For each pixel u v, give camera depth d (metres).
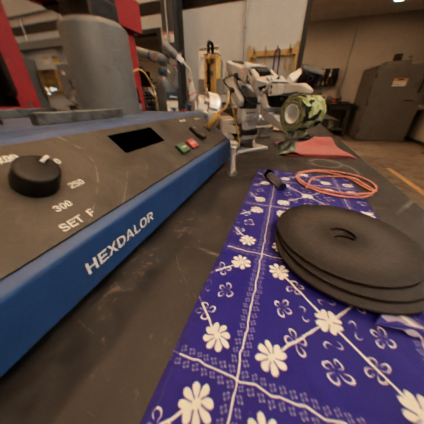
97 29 0.285
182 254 0.189
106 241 0.146
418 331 0.120
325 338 0.121
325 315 0.134
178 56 2.375
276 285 0.156
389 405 0.095
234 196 0.302
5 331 0.095
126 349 0.117
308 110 0.309
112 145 0.198
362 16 5.176
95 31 0.285
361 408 0.094
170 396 0.098
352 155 0.516
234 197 0.299
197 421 0.090
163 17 3.351
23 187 0.117
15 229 0.110
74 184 0.147
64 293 0.121
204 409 0.094
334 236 0.195
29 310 0.104
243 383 0.102
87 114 0.250
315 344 0.118
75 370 0.108
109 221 0.148
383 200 0.287
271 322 0.130
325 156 0.496
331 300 0.144
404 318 0.129
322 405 0.095
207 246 0.199
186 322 0.131
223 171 0.407
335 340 0.120
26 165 0.119
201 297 0.147
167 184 0.217
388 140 5.176
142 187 0.188
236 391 0.100
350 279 0.145
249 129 0.501
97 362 0.112
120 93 0.332
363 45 5.418
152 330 0.127
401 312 0.127
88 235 0.133
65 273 0.120
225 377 0.105
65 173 0.148
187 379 0.104
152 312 0.138
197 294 0.150
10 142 0.139
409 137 5.284
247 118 0.483
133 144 0.219
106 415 0.093
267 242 0.203
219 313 0.136
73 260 0.123
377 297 0.134
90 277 0.138
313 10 4.808
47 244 0.114
